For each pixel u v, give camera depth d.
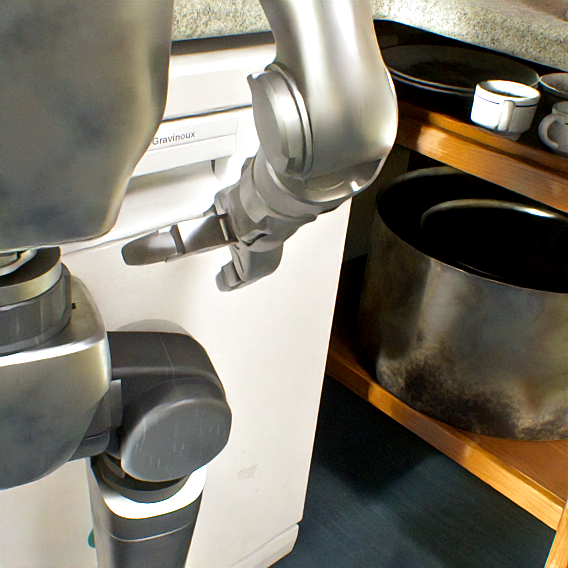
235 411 1.061
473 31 0.885
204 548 1.149
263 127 0.448
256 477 1.166
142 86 0.427
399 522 1.455
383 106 0.427
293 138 0.426
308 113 0.421
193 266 0.890
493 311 1.115
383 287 1.241
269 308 1.018
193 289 0.906
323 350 1.147
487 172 1.037
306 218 0.557
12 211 0.432
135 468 0.593
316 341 1.125
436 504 1.505
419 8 0.926
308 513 1.449
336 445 1.613
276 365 1.082
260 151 0.509
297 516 1.300
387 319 1.242
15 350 0.487
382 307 1.250
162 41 0.424
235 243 0.694
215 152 0.834
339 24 0.409
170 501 0.674
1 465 0.513
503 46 0.866
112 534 0.672
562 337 1.120
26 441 0.510
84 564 0.980
